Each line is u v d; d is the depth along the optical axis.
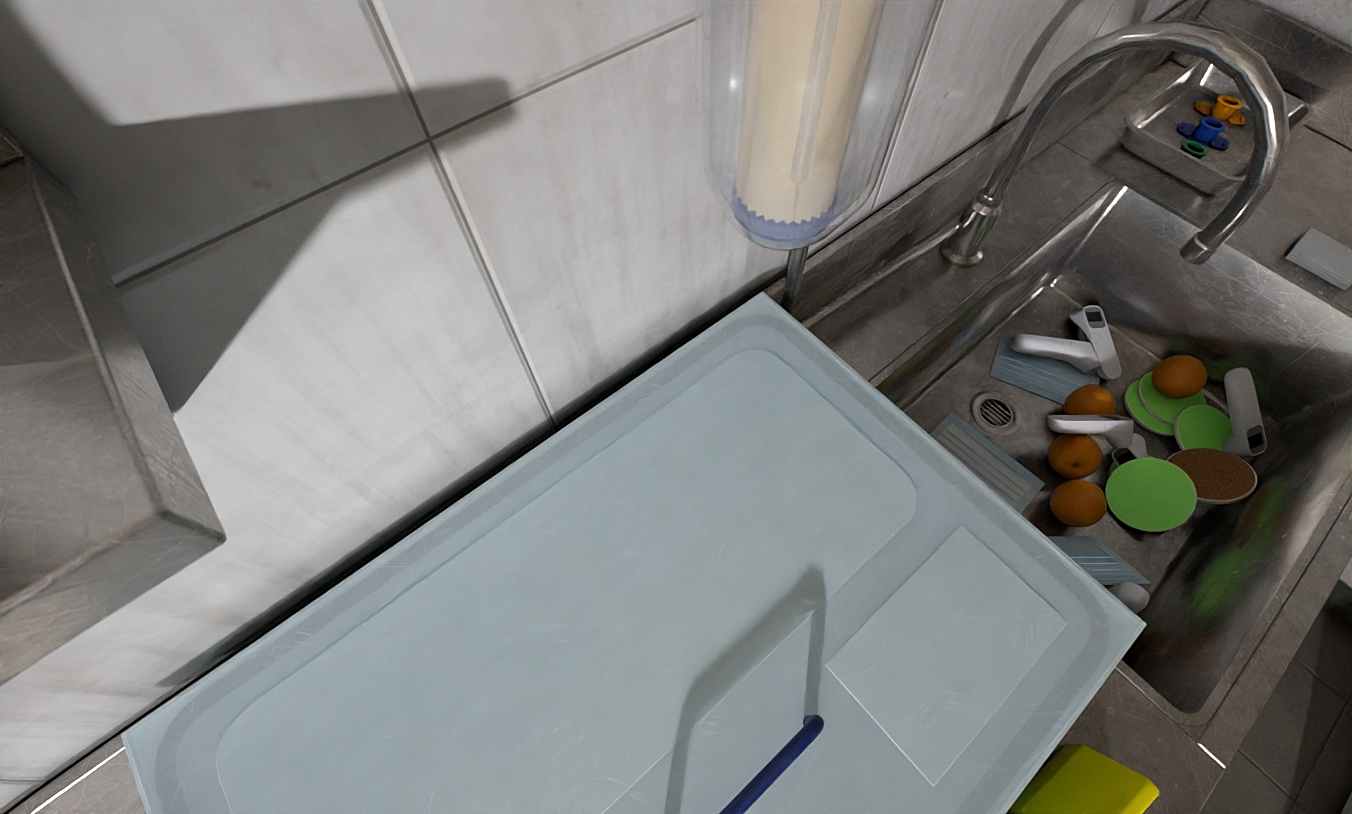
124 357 0.154
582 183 0.360
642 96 0.344
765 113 0.273
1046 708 0.395
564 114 0.318
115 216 0.217
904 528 0.458
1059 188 0.881
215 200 0.235
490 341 0.403
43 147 0.190
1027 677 0.404
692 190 0.436
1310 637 1.391
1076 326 1.027
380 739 0.383
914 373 0.806
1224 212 0.541
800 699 0.398
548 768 0.376
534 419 0.507
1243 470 0.827
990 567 0.441
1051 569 0.442
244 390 0.302
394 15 0.233
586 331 0.470
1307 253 0.796
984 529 0.457
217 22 0.199
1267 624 0.569
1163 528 0.815
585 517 0.460
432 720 0.389
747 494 0.470
